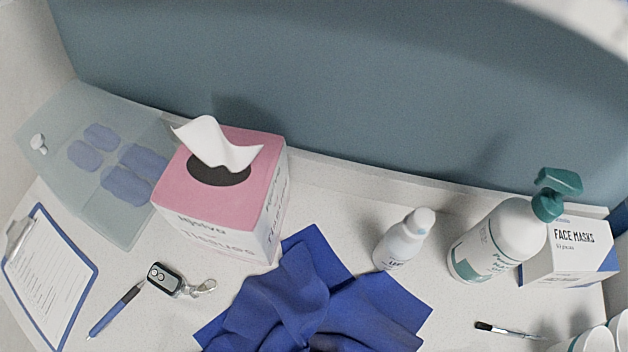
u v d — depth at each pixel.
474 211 0.332
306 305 0.228
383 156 0.338
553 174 0.156
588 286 0.232
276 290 0.242
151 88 0.358
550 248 0.231
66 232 0.227
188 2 0.240
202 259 0.265
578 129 0.231
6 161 0.222
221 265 0.265
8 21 0.184
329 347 0.202
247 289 0.246
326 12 0.224
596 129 0.221
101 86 0.401
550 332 0.197
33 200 0.235
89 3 0.260
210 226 0.197
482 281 0.247
